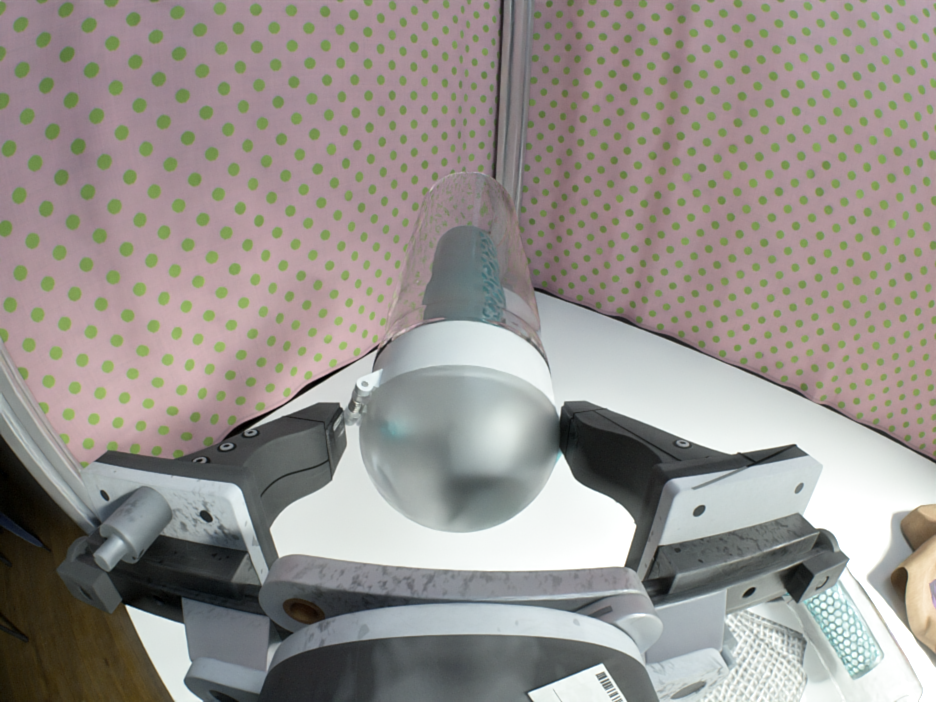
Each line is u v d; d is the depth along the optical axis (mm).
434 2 425
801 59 326
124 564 53
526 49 557
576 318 723
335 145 421
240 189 350
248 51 287
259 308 425
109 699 505
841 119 333
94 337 278
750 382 571
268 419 480
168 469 62
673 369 597
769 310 537
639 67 487
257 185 368
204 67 257
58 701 415
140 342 318
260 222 390
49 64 143
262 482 95
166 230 308
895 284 371
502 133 645
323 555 334
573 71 554
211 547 60
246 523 62
